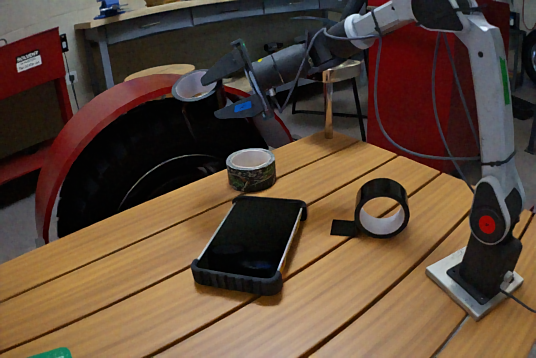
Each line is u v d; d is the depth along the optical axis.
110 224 0.730
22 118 2.149
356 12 2.214
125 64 2.514
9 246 1.537
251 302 0.531
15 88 1.638
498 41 0.364
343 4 2.851
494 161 0.408
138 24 1.941
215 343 0.467
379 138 1.778
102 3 1.727
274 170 0.820
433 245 0.601
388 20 0.471
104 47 1.870
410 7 0.410
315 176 0.844
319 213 0.717
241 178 0.792
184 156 0.942
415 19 0.412
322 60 0.595
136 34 1.957
